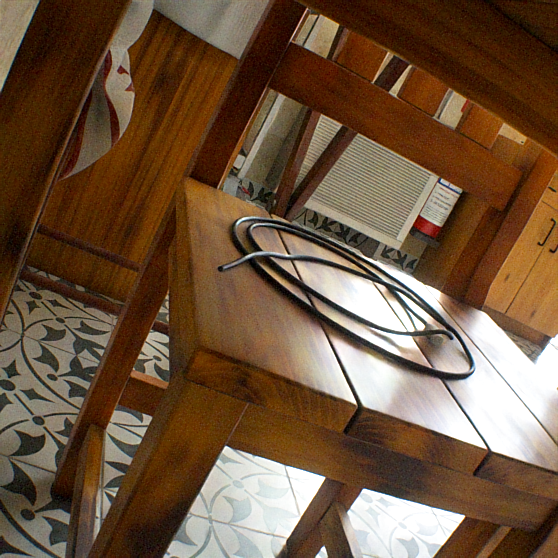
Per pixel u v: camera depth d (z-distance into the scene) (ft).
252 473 3.586
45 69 1.574
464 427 1.380
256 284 1.565
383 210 9.520
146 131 4.259
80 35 1.558
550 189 9.296
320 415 1.220
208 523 3.020
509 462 1.350
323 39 9.040
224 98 2.206
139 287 2.387
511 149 9.341
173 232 2.315
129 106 3.241
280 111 9.350
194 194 2.049
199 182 2.230
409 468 1.502
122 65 3.263
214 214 1.949
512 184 2.514
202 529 2.959
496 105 1.957
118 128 3.244
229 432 1.344
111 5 1.543
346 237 10.281
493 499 1.595
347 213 9.441
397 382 1.432
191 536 2.877
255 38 2.137
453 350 1.888
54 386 3.386
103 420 2.575
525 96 1.961
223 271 1.533
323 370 1.295
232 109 2.212
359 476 1.486
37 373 3.407
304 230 2.288
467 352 1.901
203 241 1.663
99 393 2.526
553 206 9.556
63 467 2.635
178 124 4.282
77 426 2.585
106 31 1.567
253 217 2.091
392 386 1.396
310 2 1.738
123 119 3.228
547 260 9.916
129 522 1.400
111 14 1.552
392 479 1.507
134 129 4.238
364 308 1.826
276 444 1.414
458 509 1.586
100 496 2.816
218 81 4.218
